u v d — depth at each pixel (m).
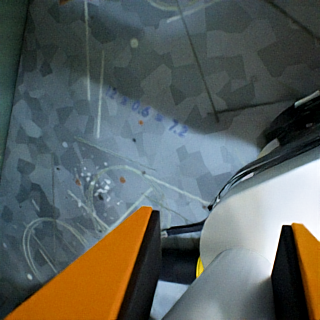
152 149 0.256
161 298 0.297
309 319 0.054
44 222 0.335
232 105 0.220
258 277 0.078
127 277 0.061
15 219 0.353
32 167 0.319
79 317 0.052
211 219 0.093
